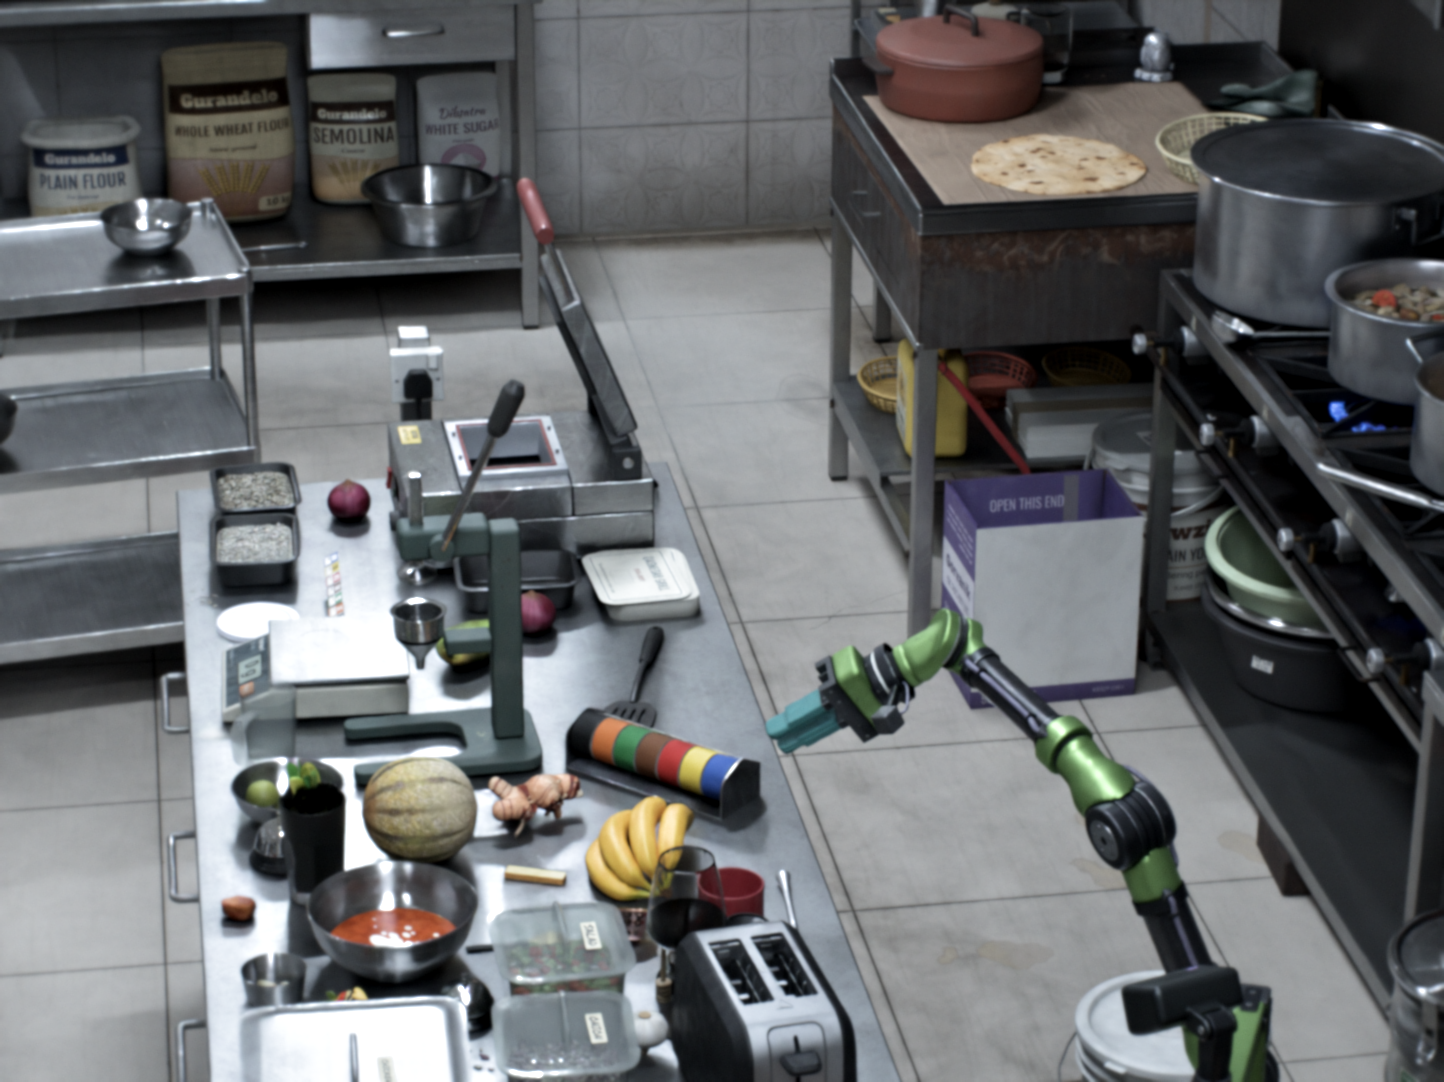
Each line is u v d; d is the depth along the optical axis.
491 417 4.694
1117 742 6.890
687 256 9.431
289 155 8.984
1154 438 7.029
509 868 4.609
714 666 5.176
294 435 8.287
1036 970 6.110
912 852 6.488
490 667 4.897
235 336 8.874
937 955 6.155
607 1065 4.117
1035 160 7.163
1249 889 6.368
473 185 9.041
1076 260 6.981
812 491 8.002
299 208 9.154
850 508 7.916
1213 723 6.747
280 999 4.293
